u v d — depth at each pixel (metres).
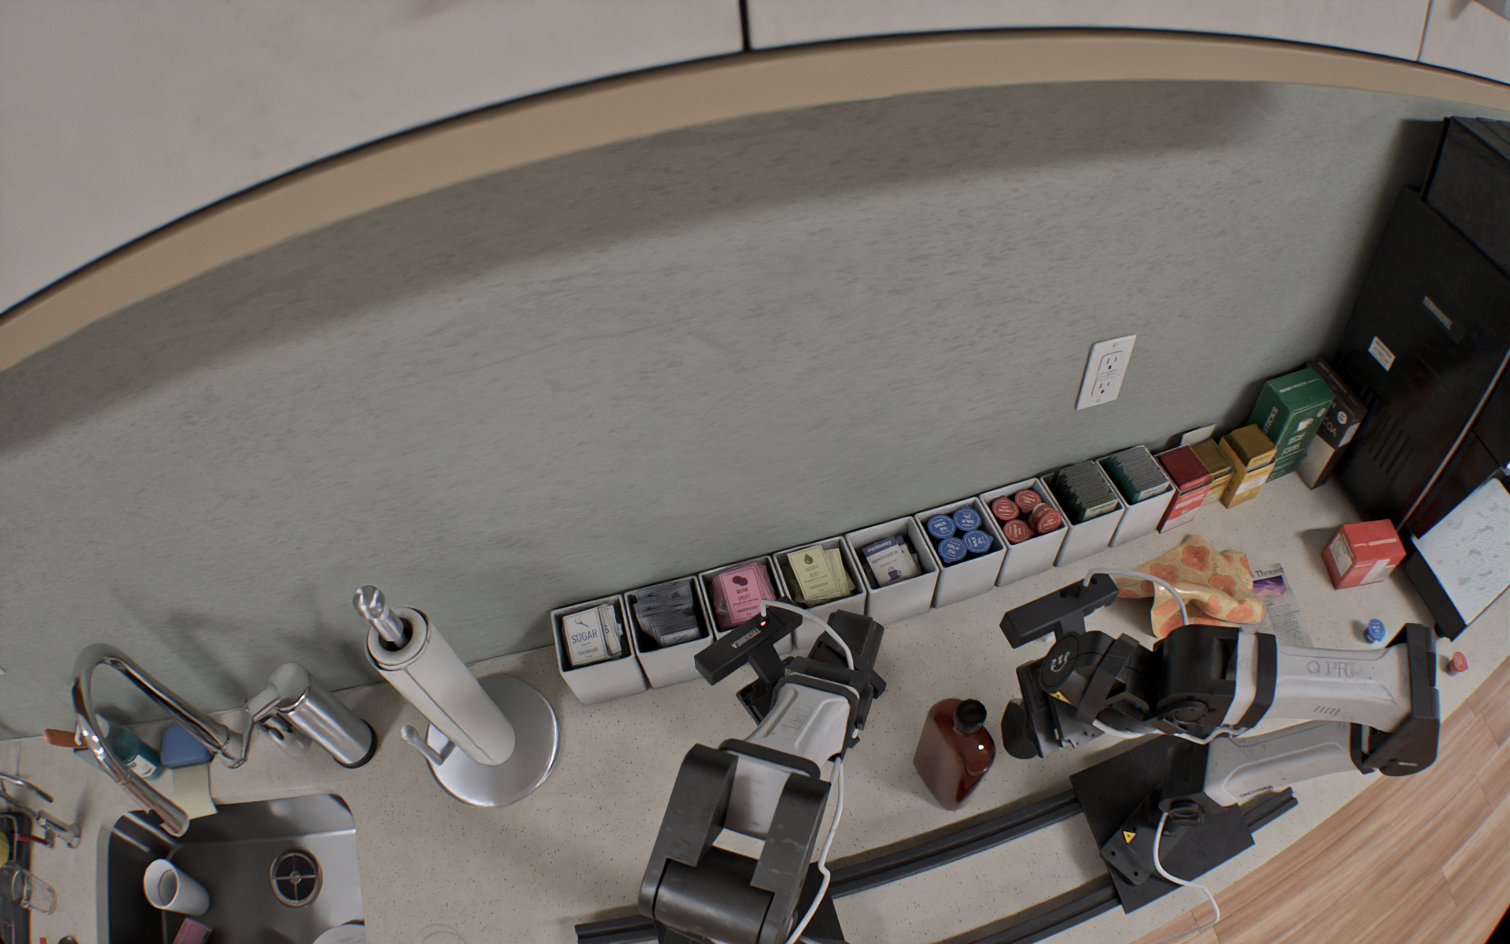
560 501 0.850
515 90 0.205
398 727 0.970
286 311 0.589
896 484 0.989
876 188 0.669
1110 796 0.797
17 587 0.684
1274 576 1.000
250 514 0.734
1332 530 1.037
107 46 0.145
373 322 0.627
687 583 0.968
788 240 0.688
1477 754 1.375
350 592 0.866
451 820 0.877
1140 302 0.866
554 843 0.856
